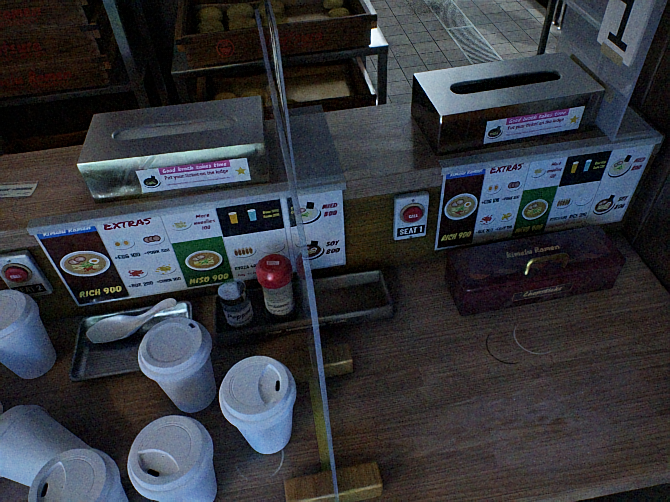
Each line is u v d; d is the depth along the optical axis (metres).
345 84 2.060
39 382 0.793
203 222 0.773
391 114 0.882
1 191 0.790
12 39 1.541
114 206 0.753
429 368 0.776
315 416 0.732
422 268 0.911
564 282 0.822
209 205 0.753
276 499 0.659
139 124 0.772
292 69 2.094
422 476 0.669
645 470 0.661
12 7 1.483
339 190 0.773
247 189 0.765
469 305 0.817
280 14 1.783
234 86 2.094
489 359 0.781
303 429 0.721
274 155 0.819
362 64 1.993
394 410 0.733
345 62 2.109
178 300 0.889
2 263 0.755
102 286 0.829
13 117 2.125
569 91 0.776
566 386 0.745
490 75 0.819
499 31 3.545
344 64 2.115
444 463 0.679
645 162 0.836
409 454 0.690
